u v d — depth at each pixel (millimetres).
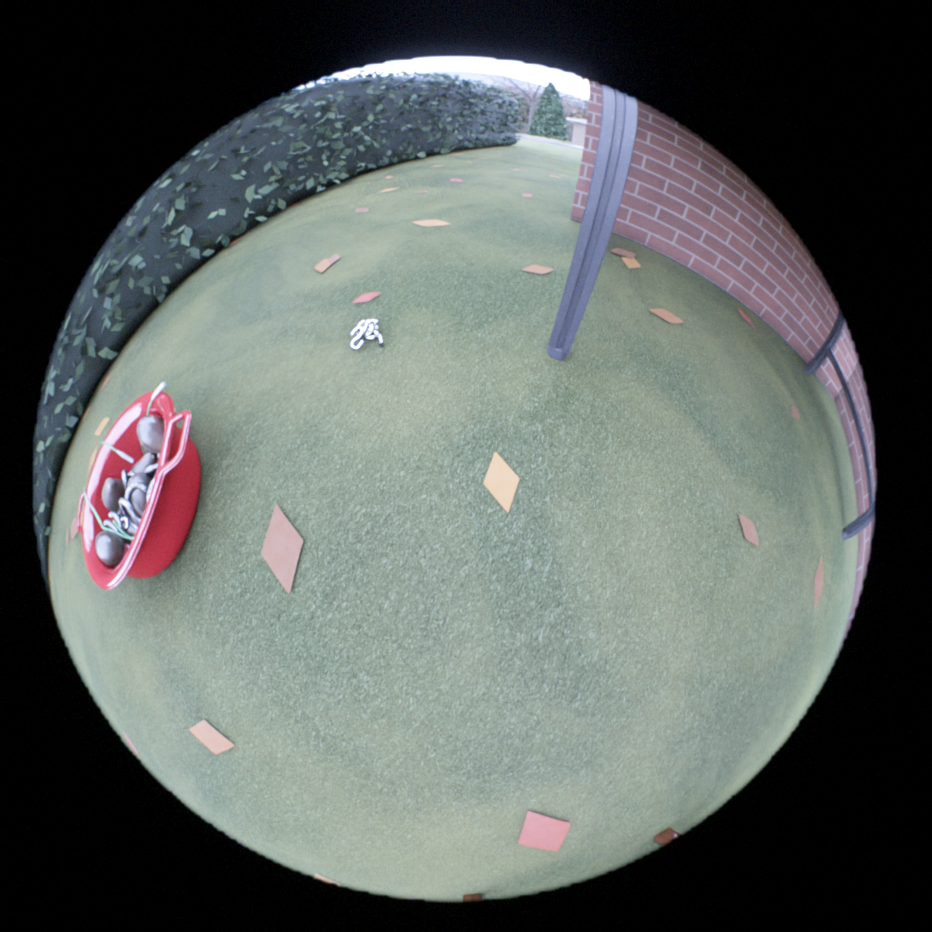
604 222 236
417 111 1126
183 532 343
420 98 932
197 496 378
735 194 276
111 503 286
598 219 241
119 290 478
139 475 320
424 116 1232
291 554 354
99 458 299
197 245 769
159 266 636
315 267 657
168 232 548
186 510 346
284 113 422
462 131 1735
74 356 359
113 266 338
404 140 1259
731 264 571
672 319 548
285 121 488
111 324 535
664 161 377
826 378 503
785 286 426
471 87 1091
